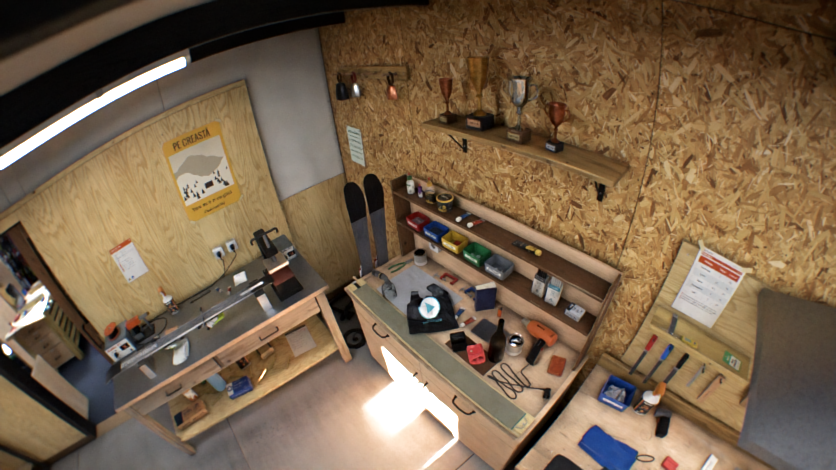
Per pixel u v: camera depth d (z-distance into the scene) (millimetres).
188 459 1698
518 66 1094
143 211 1613
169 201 1737
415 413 2159
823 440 206
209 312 1720
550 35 922
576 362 1346
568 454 1047
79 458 1337
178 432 1727
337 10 994
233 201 2088
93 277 1420
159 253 1792
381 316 1800
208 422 1853
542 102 1098
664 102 731
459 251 1751
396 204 2014
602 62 834
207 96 1654
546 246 1371
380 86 1808
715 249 762
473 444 1701
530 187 1343
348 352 2538
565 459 901
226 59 1683
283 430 2045
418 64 1489
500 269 1619
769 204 542
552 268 1277
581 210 1185
